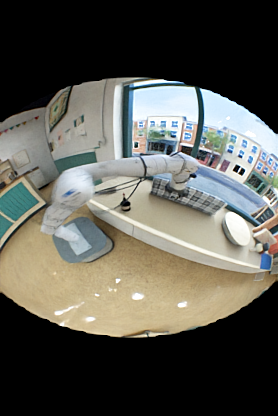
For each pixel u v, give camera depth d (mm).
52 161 1783
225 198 1565
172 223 481
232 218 407
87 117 282
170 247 520
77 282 385
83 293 272
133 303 225
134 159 157
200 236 397
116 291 365
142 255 715
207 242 358
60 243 502
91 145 714
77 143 757
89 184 153
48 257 540
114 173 188
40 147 984
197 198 488
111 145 624
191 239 389
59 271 438
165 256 693
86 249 493
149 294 332
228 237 342
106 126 408
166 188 446
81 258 436
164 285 415
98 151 765
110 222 826
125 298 289
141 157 156
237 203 1431
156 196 683
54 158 1636
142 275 534
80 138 649
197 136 285
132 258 689
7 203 428
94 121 350
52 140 880
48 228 254
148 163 158
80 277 448
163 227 461
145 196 679
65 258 408
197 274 451
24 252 435
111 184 833
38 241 669
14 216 597
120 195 685
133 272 563
